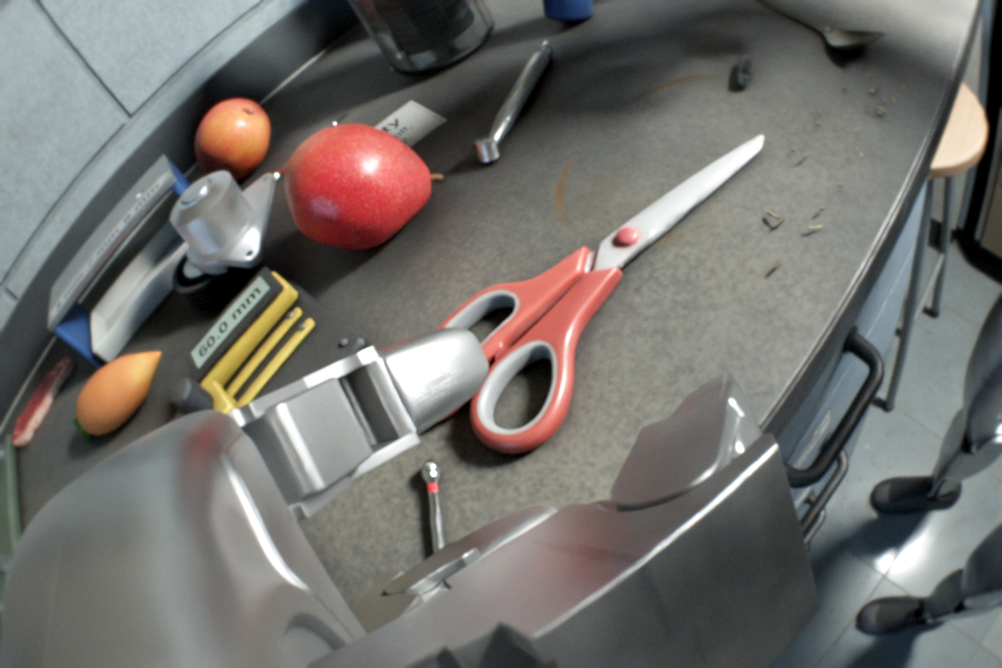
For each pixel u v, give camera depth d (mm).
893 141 236
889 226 216
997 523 735
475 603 54
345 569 228
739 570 54
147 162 516
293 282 325
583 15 390
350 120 445
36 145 418
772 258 231
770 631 55
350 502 246
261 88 565
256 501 71
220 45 518
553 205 297
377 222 297
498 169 331
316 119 477
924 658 678
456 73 422
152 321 409
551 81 365
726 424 72
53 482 366
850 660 754
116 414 327
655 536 52
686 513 54
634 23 377
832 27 298
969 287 1003
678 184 274
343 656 51
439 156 361
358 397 147
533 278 261
